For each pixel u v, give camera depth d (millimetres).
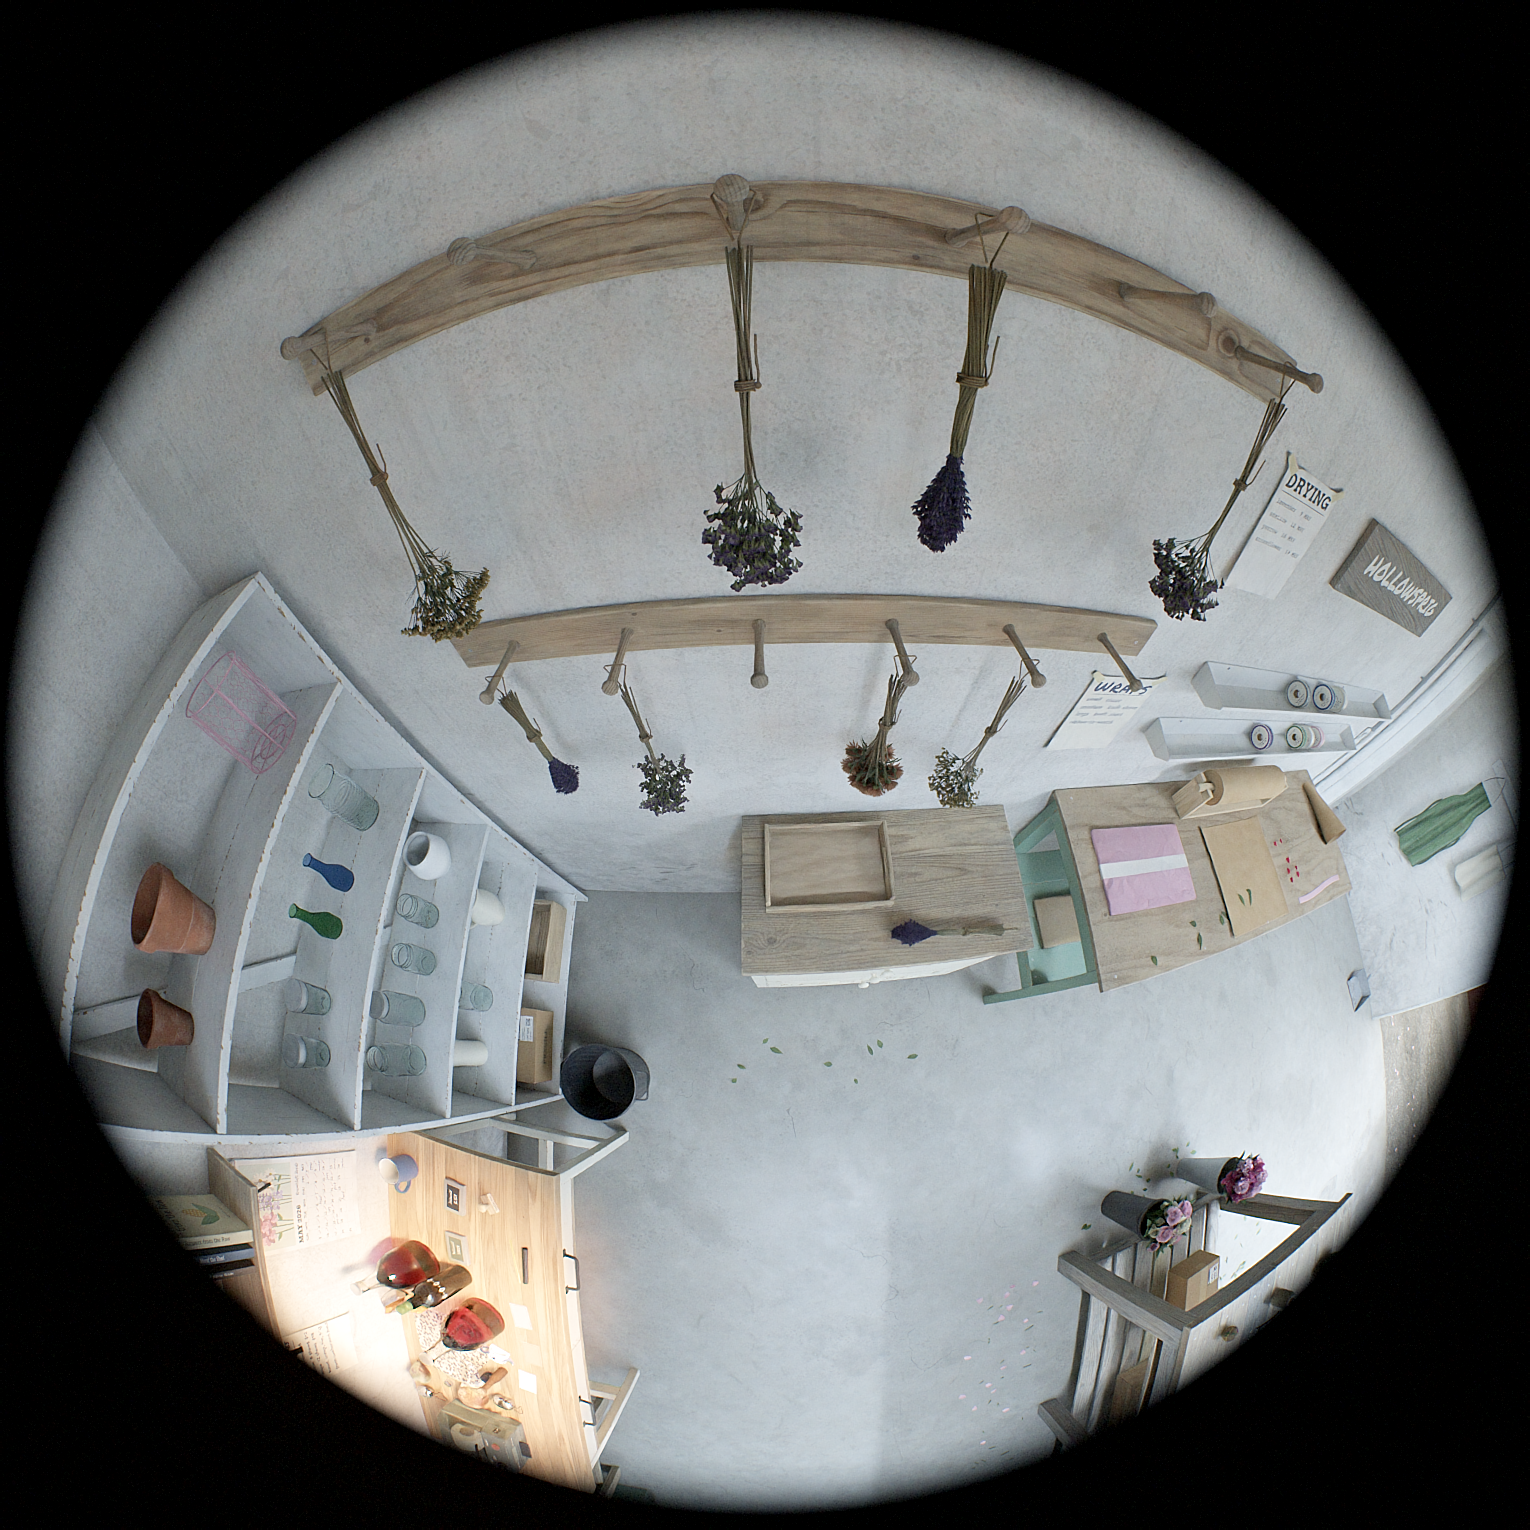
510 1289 592
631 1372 747
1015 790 1243
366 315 230
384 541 517
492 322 301
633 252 255
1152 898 1022
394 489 450
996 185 177
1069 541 557
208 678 517
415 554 433
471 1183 770
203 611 430
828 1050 1647
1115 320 261
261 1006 564
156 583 343
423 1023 935
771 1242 1194
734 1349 874
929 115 122
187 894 362
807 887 1204
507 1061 1188
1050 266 233
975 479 496
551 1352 477
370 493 444
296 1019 617
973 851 1240
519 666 787
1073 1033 1569
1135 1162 1160
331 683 686
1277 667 717
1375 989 1097
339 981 682
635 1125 1480
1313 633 597
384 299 223
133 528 252
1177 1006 1534
